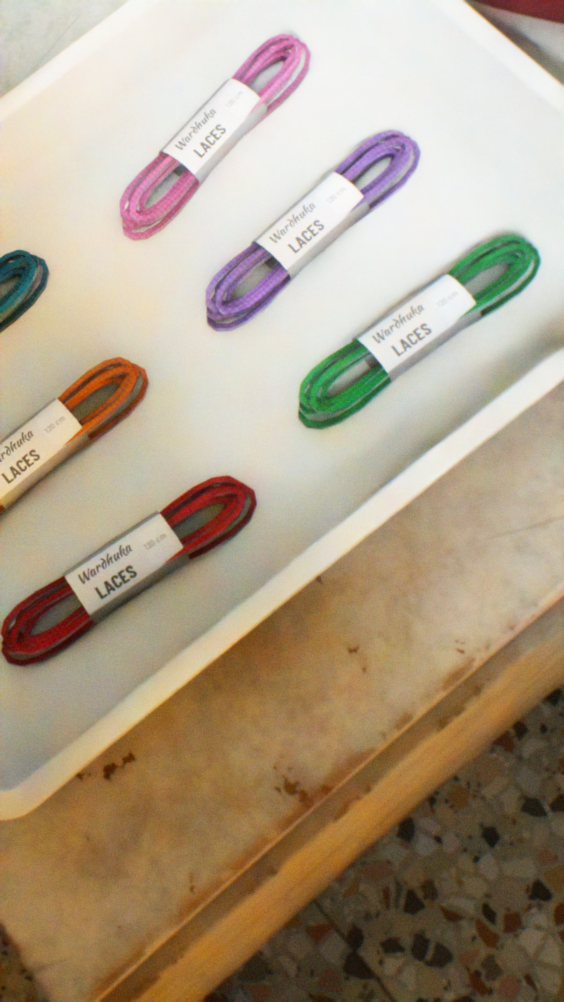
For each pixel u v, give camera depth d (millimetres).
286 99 609
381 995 960
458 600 530
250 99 597
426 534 540
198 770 523
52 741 531
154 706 490
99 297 591
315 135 601
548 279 564
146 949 507
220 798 519
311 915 982
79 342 585
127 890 513
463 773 998
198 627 537
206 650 493
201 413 566
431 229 578
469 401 551
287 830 519
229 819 516
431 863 982
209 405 567
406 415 553
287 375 566
